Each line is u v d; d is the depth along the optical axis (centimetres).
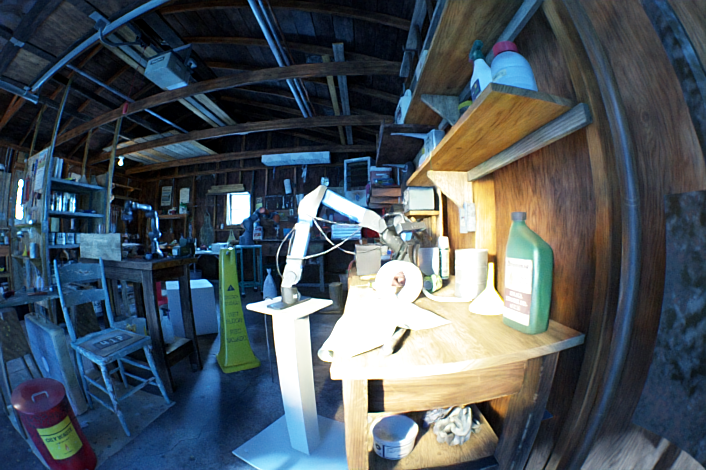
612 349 21.5
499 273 89.7
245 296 398.1
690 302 12.3
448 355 37.7
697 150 16.1
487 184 93.3
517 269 45.0
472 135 57.1
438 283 83.2
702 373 7.9
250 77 214.4
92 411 70.3
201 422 100.0
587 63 32.8
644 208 29.4
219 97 400.2
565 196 53.5
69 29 58.2
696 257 12.2
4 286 122.3
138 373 128.5
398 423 55.1
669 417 10.0
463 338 44.0
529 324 40.7
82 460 32.6
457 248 136.5
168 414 97.8
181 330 211.6
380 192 271.6
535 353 35.1
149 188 527.6
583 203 47.0
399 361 37.0
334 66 214.8
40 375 47.9
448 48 65.3
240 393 137.0
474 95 57.0
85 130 213.3
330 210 527.4
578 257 48.8
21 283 167.0
